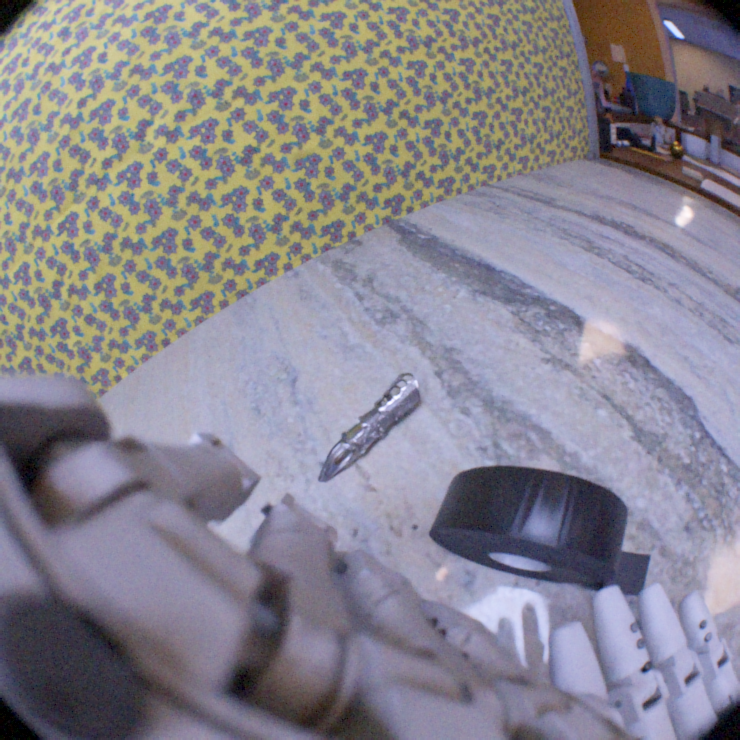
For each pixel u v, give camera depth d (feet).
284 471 0.724
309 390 0.884
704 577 0.253
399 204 1.515
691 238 0.882
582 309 0.805
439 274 1.100
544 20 0.977
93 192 0.804
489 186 1.637
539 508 0.280
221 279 1.325
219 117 0.910
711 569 0.252
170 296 1.241
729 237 0.808
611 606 0.177
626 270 0.862
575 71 1.316
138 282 1.126
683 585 0.273
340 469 0.669
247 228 1.254
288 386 0.919
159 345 1.329
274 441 0.794
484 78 1.216
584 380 0.657
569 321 0.790
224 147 1.000
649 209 1.119
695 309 0.654
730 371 0.481
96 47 0.386
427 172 1.468
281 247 1.379
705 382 0.508
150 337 1.285
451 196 1.613
